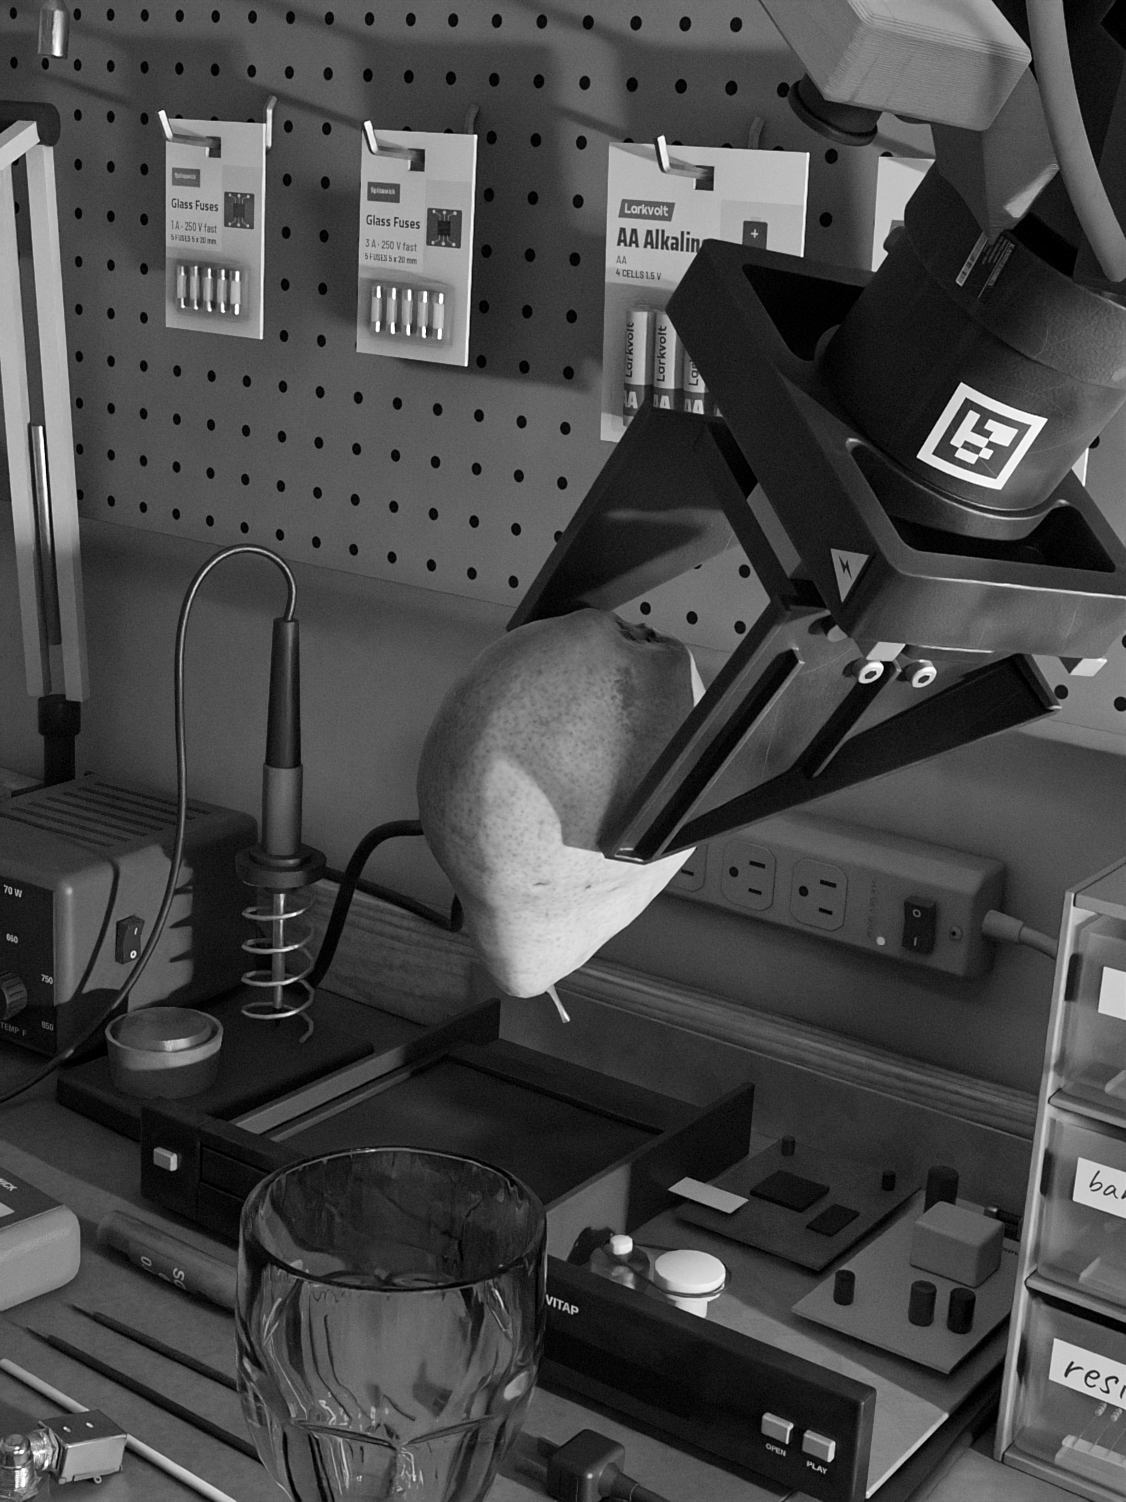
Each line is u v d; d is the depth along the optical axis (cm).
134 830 107.4
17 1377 77.6
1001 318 39.7
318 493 108.1
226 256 103.2
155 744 122.4
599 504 47.8
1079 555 44.4
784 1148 95.0
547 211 96.6
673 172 84.7
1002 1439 75.8
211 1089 98.4
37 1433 71.1
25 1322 81.4
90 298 115.3
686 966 102.9
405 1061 97.9
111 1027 98.7
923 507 42.5
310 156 104.2
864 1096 94.8
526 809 47.0
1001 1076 93.8
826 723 46.0
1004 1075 93.7
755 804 47.0
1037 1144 72.7
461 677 48.8
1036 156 37.8
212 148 107.9
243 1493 71.9
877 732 46.8
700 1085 100.0
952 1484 74.7
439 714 48.9
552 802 46.9
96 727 125.2
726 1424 73.9
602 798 47.1
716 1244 88.3
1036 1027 92.3
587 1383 77.3
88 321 115.7
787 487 42.3
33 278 117.6
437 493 103.5
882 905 91.4
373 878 114.2
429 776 48.5
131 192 111.9
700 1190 90.8
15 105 108.3
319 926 113.9
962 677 46.3
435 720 49.1
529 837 47.2
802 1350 80.8
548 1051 105.0
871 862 91.6
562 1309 77.3
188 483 113.5
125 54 110.3
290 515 109.5
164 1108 88.5
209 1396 77.3
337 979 113.8
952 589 40.6
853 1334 81.0
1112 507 83.4
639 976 103.0
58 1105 99.5
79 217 114.6
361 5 100.6
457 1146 90.8
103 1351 79.8
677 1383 74.8
